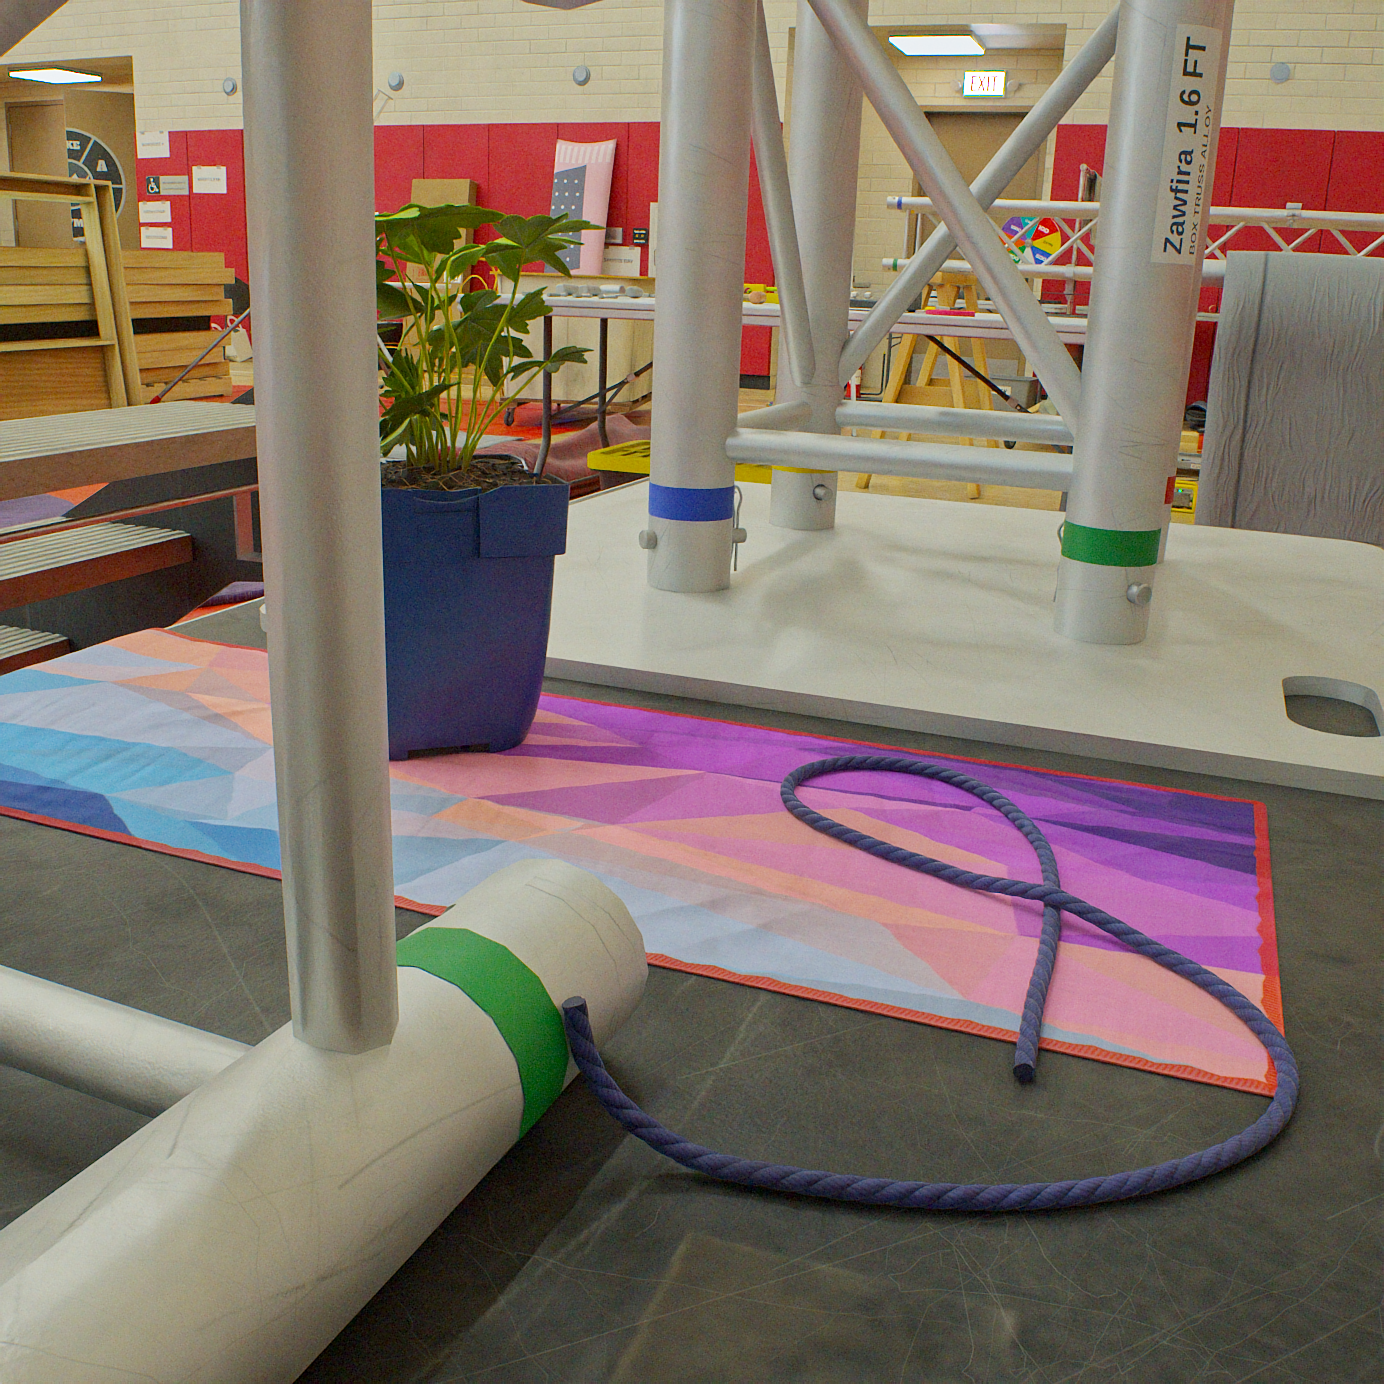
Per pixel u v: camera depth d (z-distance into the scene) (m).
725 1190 0.288
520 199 10.474
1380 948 0.407
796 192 0.943
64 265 6.847
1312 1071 0.340
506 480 0.530
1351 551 1.018
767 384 10.234
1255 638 0.739
